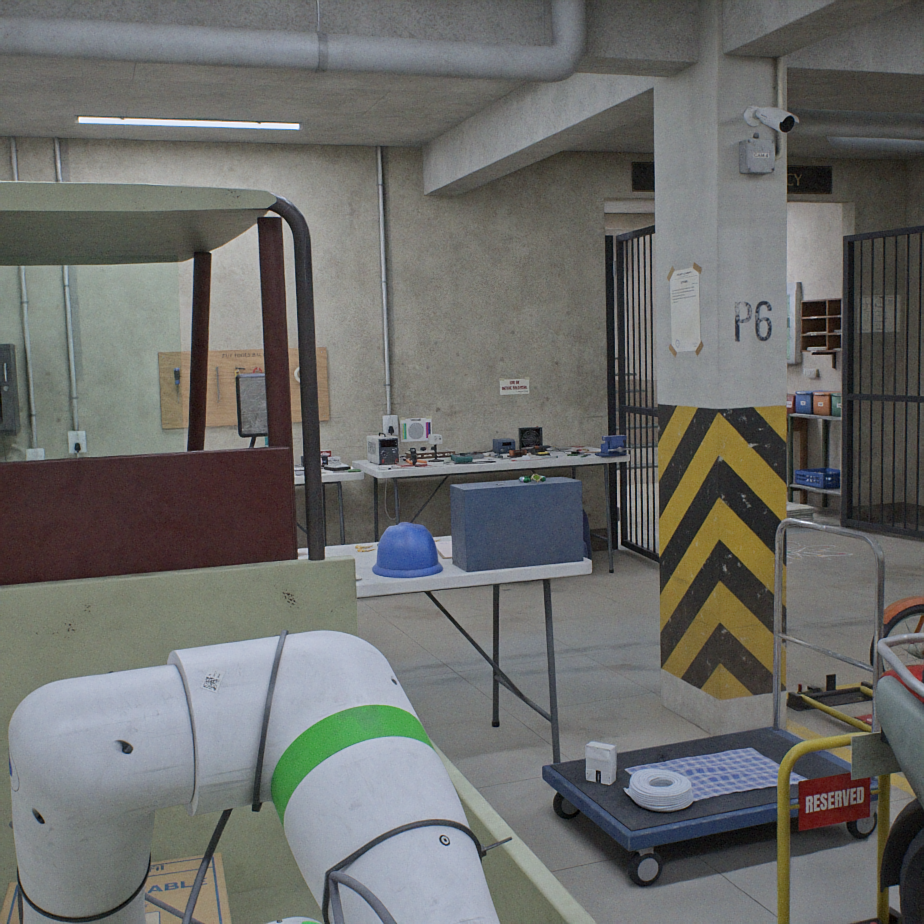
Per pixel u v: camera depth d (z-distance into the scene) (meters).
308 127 6.428
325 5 3.515
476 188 7.316
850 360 8.271
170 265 6.761
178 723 0.812
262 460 1.787
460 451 7.450
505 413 7.525
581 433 7.713
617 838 3.011
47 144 6.485
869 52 4.148
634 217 11.340
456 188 6.938
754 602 4.079
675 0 3.886
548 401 7.614
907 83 4.375
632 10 3.839
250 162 6.852
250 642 0.878
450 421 7.409
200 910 1.527
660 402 4.355
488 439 7.504
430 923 0.693
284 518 1.807
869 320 8.359
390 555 3.524
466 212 7.309
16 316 6.519
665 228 4.232
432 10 3.623
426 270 7.262
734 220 3.908
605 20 3.812
